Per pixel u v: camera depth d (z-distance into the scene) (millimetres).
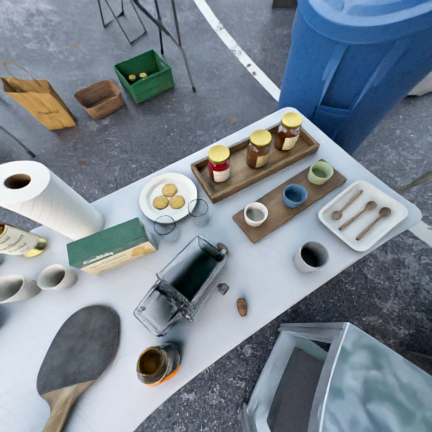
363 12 867
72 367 538
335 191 724
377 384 508
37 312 605
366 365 518
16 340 583
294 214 680
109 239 552
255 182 748
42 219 539
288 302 588
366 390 503
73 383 525
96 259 555
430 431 492
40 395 526
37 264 658
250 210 685
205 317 580
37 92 1695
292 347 1056
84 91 1967
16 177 511
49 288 579
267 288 604
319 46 956
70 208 562
